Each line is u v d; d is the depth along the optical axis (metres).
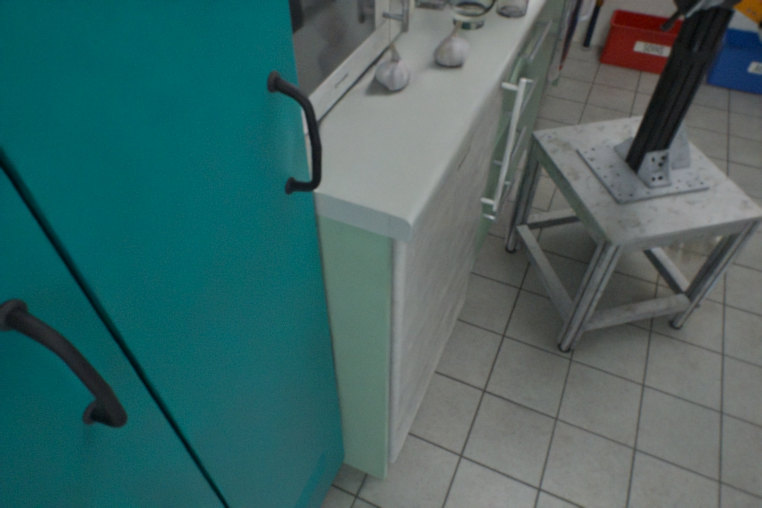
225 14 0.421
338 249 0.746
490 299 1.699
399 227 0.662
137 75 0.360
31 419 0.366
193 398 0.554
